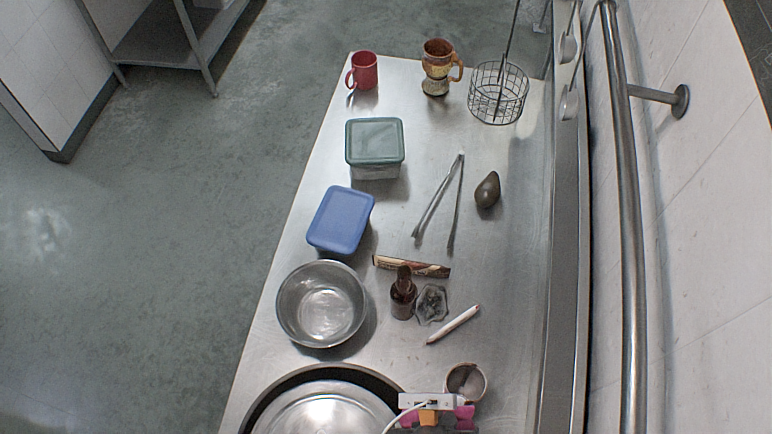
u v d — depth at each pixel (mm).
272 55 2657
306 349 1071
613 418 638
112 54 2349
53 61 2004
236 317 1880
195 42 2149
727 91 474
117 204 2142
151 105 2467
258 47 2695
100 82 2387
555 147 975
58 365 1737
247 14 2863
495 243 1215
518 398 1020
